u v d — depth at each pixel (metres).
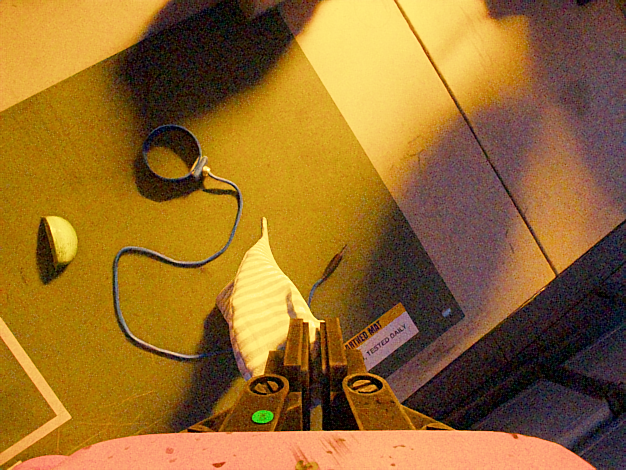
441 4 0.530
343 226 0.484
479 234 0.525
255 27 0.473
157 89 0.447
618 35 0.590
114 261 0.427
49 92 0.424
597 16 0.584
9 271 0.408
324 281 0.476
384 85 0.507
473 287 0.520
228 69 0.464
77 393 0.415
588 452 0.988
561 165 0.557
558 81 0.563
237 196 0.460
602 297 1.602
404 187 0.506
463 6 0.537
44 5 0.429
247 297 0.169
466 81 0.532
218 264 0.452
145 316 0.433
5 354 0.403
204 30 0.461
